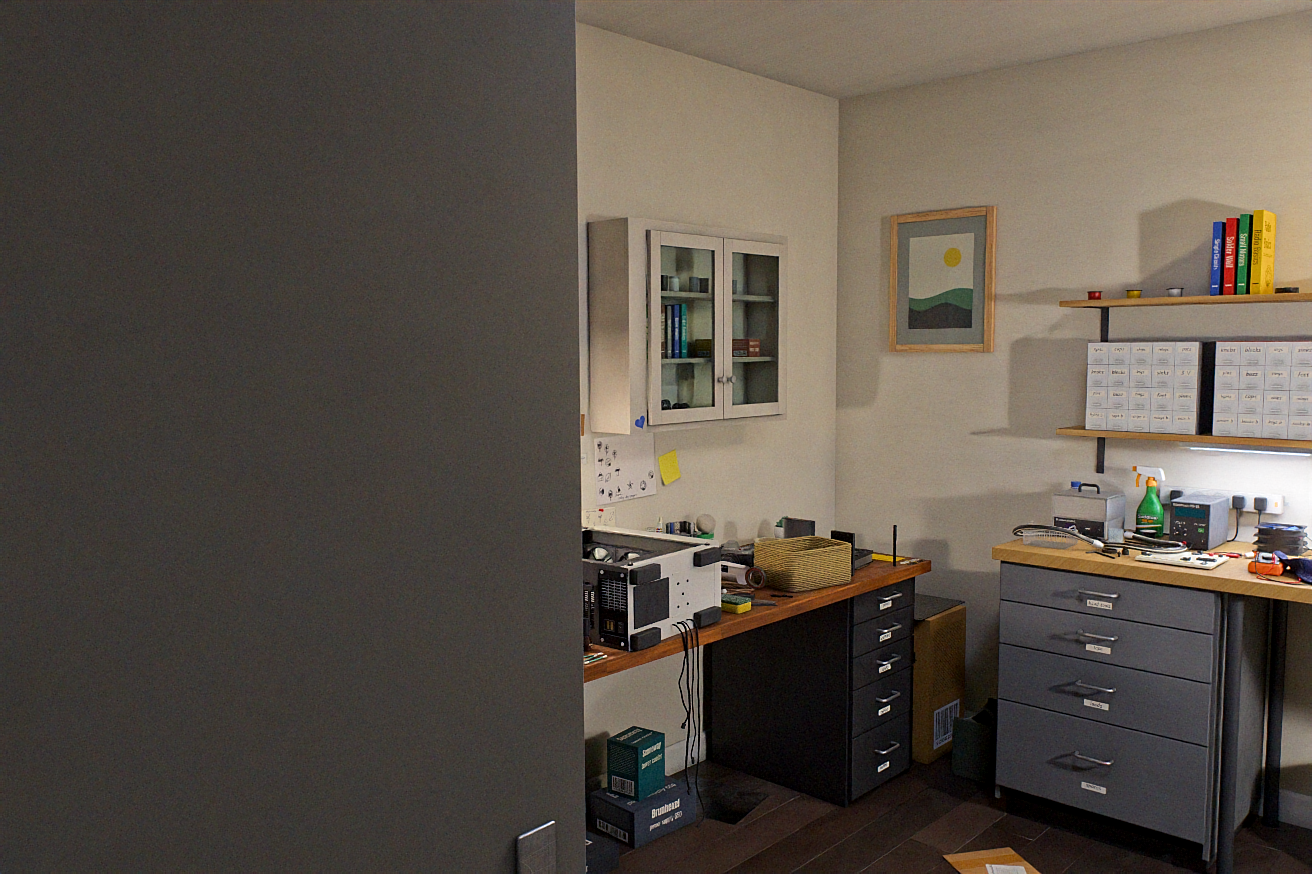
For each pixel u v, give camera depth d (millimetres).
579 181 3217
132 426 622
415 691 787
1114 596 2991
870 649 3420
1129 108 3457
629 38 3337
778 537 3880
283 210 687
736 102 3739
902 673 3581
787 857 3071
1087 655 3084
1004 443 3829
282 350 692
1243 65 3224
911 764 3663
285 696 707
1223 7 3073
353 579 742
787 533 3573
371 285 740
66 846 607
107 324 609
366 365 740
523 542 861
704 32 3291
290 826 715
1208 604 2850
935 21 3192
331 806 738
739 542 3895
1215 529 3188
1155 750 2971
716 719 3747
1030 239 3711
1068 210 3614
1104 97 3508
